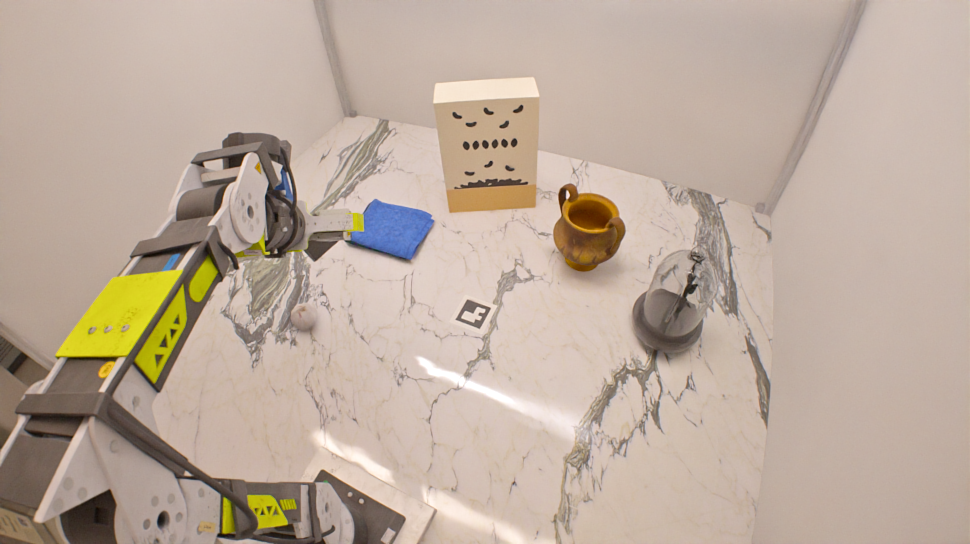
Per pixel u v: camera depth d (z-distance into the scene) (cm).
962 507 17.3
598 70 85.0
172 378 68.1
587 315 73.8
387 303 78.0
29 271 54.2
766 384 61.6
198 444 59.7
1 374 113.3
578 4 76.4
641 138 92.0
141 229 75.2
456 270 82.4
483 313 75.4
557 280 79.4
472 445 59.7
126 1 57.0
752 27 64.2
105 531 15.3
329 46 107.8
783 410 53.5
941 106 30.3
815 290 55.2
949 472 19.9
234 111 89.1
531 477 56.0
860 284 42.5
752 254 80.5
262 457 58.7
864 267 42.4
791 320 61.3
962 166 26.5
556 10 79.2
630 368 66.3
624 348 68.9
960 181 26.6
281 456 58.9
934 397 24.5
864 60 49.9
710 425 58.4
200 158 35.3
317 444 60.3
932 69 32.1
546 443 59.3
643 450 57.2
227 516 24.0
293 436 61.1
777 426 53.5
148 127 70.5
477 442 60.0
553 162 103.6
